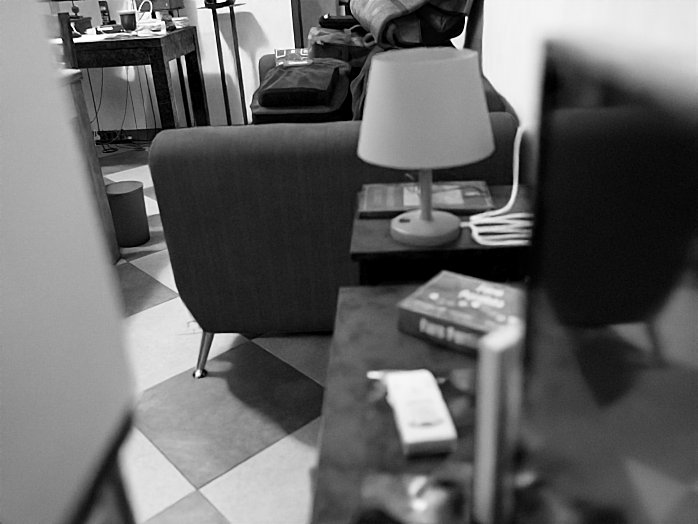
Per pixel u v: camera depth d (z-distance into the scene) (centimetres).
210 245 159.5
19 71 29.3
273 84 223.4
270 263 161.3
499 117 146.7
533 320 35.2
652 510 19.5
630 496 21.3
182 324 205.6
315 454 146.8
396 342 95.3
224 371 179.8
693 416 16.6
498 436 58.3
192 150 148.8
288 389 170.2
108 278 37.9
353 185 150.0
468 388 83.8
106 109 440.6
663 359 18.3
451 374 86.9
